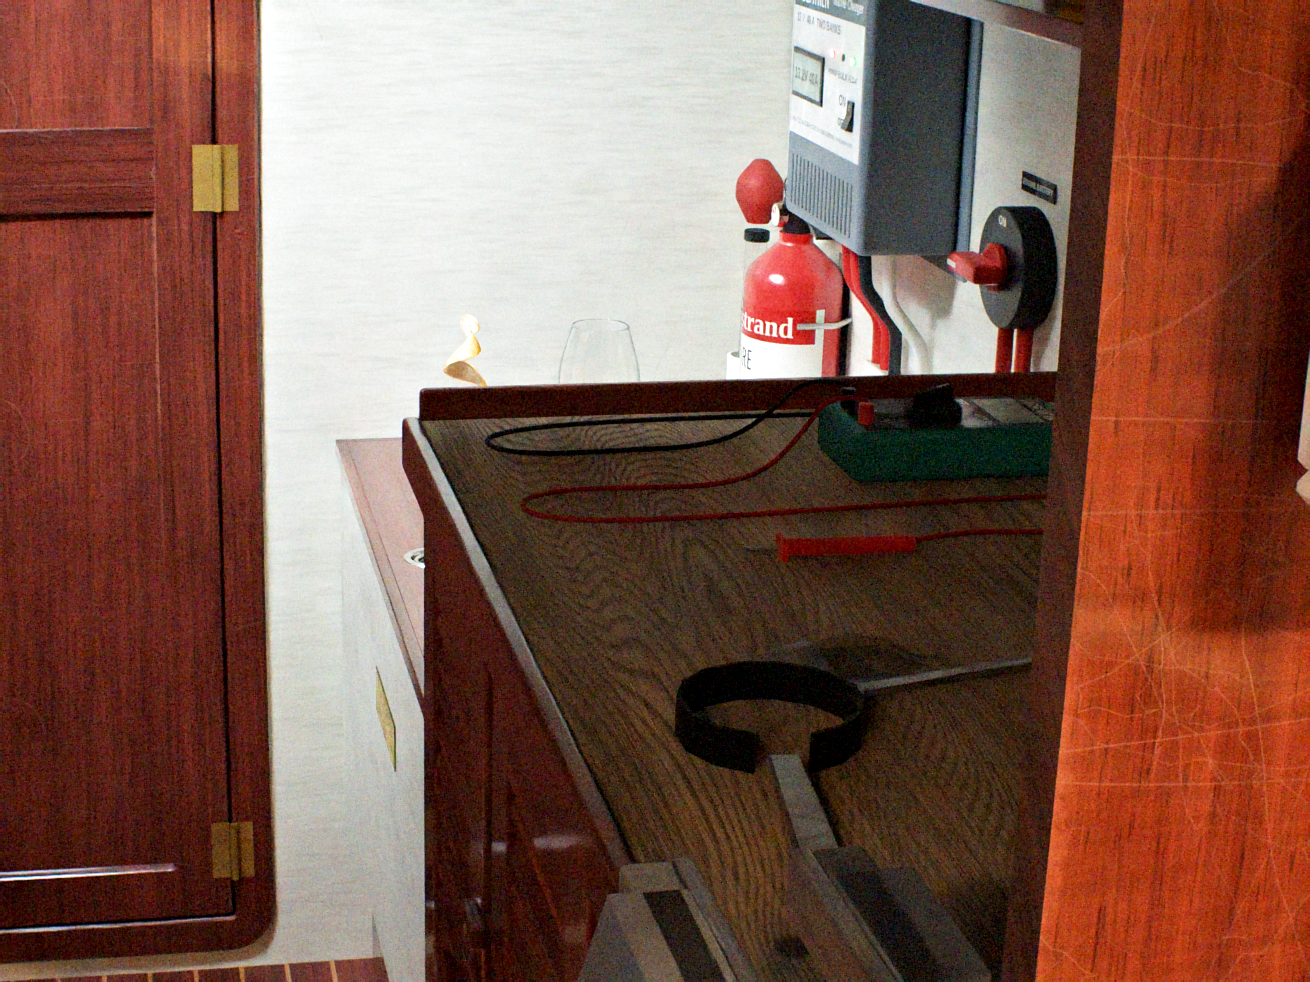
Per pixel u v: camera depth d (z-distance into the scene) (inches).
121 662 98.16
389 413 97.66
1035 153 71.18
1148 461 19.34
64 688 97.90
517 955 51.10
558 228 96.96
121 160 91.49
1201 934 20.97
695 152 97.35
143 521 96.54
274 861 102.62
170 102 91.25
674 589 50.81
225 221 93.15
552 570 51.78
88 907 100.81
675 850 38.22
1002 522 56.31
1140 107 18.36
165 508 96.23
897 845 38.64
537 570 51.74
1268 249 19.01
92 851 100.44
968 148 76.47
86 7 89.66
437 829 64.36
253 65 91.51
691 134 97.07
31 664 97.24
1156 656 19.94
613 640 47.64
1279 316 19.23
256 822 101.38
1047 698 20.23
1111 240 18.65
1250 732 20.42
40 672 97.44
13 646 96.81
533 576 51.34
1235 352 19.23
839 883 27.60
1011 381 67.49
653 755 42.00
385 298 96.13
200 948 102.59
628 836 38.68
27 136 90.31
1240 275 19.02
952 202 77.38
